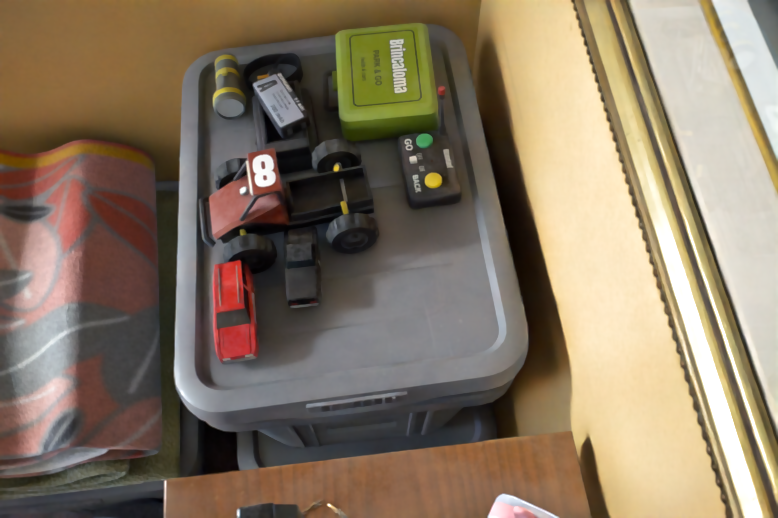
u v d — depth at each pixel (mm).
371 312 983
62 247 1254
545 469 880
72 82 1304
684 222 529
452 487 870
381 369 935
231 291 952
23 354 1197
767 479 454
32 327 1212
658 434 692
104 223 1291
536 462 883
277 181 956
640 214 569
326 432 1189
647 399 710
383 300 991
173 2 1186
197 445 1306
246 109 1164
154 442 1201
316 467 879
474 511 859
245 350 935
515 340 944
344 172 1038
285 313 989
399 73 1114
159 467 1266
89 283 1230
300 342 967
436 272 1006
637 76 584
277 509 386
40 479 1223
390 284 1002
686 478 641
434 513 858
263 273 1020
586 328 875
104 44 1241
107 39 1233
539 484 872
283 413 939
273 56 1196
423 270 1010
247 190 995
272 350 964
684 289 532
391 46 1141
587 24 648
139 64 1288
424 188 1038
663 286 542
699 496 619
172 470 1268
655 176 568
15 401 1166
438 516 856
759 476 465
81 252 1248
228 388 935
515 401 1329
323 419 991
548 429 1109
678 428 646
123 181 1344
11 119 1363
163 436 1289
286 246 1002
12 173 1330
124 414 1179
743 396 473
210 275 1023
